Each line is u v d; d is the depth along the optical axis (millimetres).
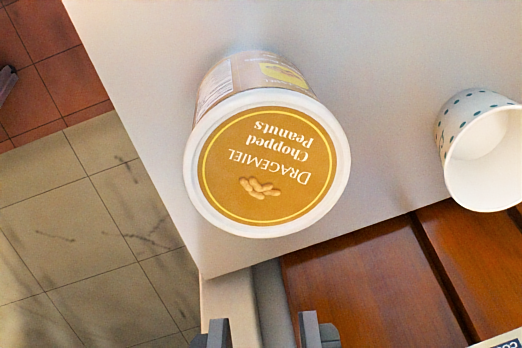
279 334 569
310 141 413
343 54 510
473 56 523
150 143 532
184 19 480
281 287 620
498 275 509
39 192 1576
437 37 511
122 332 1860
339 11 490
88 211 1622
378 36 505
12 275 1705
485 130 559
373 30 502
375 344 494
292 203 437
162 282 1773
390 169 573
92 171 1562
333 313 538
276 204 436
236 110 395
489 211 525
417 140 561
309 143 414
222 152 410
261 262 662
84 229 1650
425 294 520
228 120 398
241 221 440
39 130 1487
